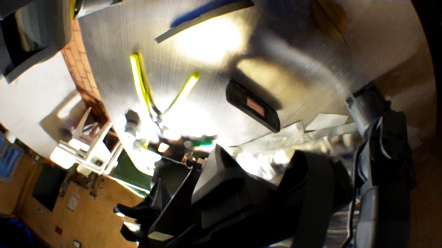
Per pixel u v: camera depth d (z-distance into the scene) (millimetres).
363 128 115
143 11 109
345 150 207
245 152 323
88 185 2436
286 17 94
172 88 206
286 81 157
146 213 207
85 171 1689
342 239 150
